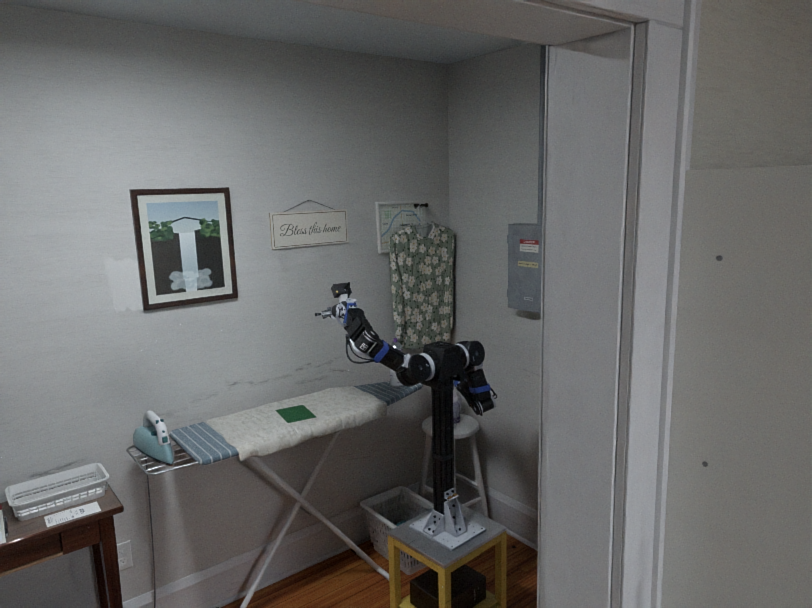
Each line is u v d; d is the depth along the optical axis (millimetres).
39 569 2320
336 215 2886
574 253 906
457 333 3414
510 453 3215
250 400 2753
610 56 818
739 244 818
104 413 2382
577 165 881
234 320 2655
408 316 3167
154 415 2284
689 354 893
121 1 2025
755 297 812
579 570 984
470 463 3481
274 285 2749
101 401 2369
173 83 2374
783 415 805
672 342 906
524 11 701
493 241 3100
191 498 2646
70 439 2321
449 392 2373
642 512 940
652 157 828
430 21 731
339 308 2345
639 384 886
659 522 963
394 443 3312
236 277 2616
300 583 2926
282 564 2960
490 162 3043
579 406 937
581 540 972
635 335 855
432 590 2461
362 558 3081
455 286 3373
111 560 2165
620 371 878
